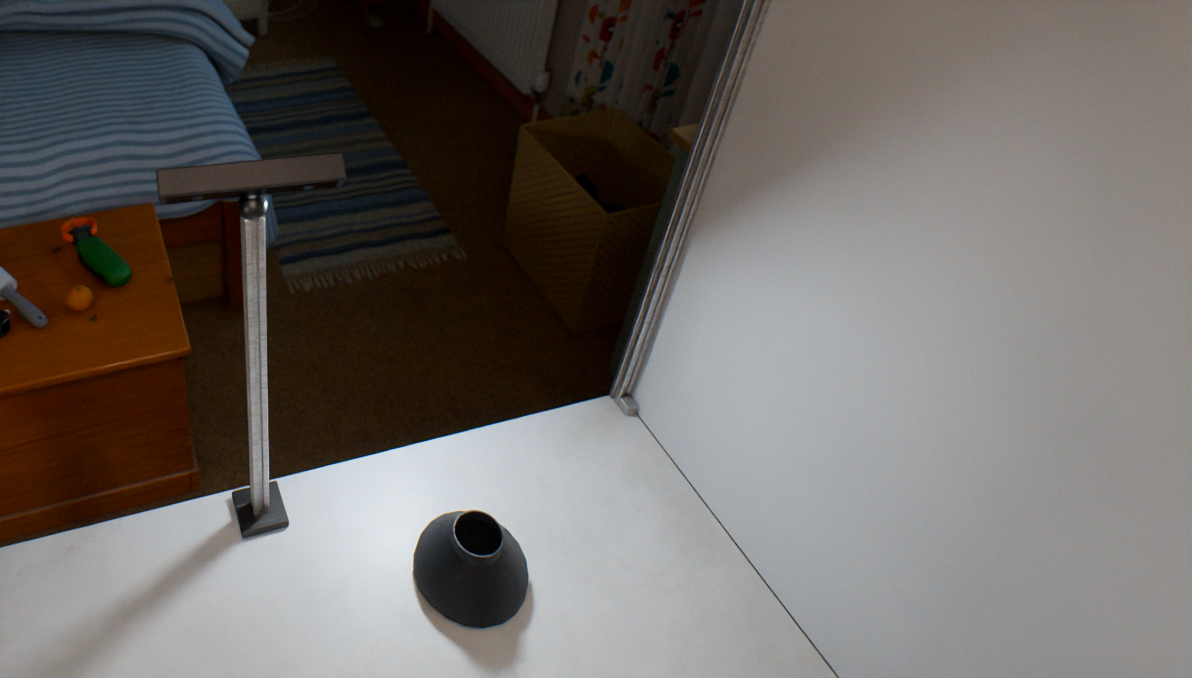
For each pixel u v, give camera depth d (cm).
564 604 95.1
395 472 109.2
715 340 99.4
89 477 172.5
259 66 348.2
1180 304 55.5
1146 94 55.6
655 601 95.4
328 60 352.6
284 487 107.3
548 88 299.0
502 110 319.6
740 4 85.5
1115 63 57.0
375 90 332.0
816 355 85.3
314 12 392.5
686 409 106.5
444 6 348.4
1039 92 61.8
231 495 106.3
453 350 219.0
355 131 306.2
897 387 76.8
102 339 157.9
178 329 160.1
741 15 85.8
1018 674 69.8
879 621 82.6
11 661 89.8
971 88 66.5
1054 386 63.8
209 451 193.0
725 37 202.5
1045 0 60.5
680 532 102.4
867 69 75.0
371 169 286.2
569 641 91.7
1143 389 58.2
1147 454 58.6
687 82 215.4
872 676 84.4
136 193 198.6
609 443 113.0
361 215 265.3
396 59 353.8
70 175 194.0
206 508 104.8
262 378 89.3
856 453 82.3
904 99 72.0
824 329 83.8
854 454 82.5
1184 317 55.4
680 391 107.2
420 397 206.2
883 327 77.3
